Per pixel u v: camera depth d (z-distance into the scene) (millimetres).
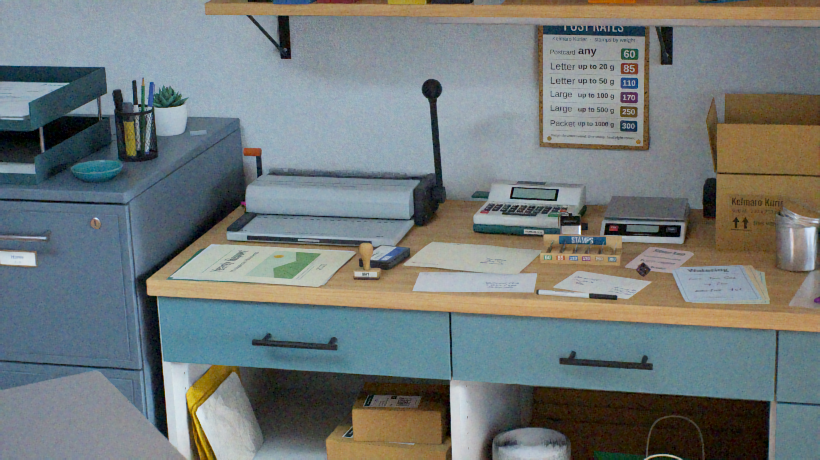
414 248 3271
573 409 3630
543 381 3013
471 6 3169
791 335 2870
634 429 3591
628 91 3439
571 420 3633
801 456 2929
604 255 3125
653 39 3403
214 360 3173
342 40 3574
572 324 2967
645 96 3433
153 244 3237
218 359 3170
